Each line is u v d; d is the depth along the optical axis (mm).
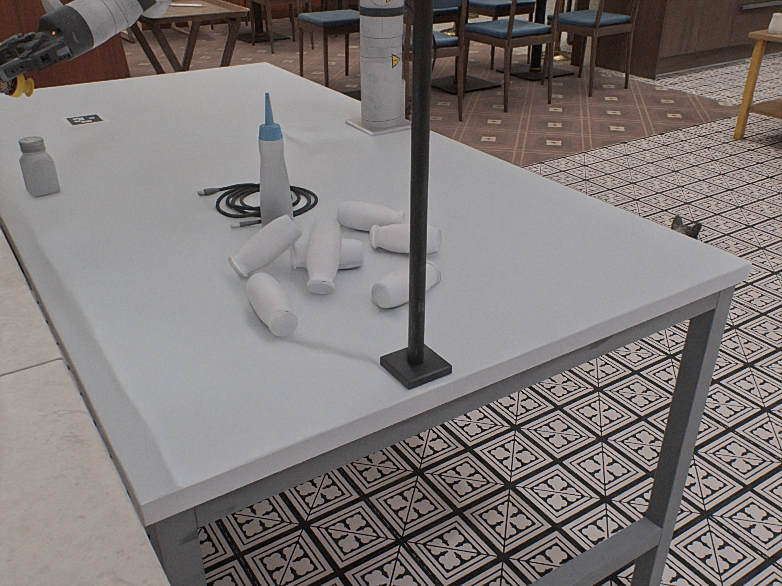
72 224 1200
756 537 1583
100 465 458
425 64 669
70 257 1093
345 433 761
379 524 1611
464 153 1526
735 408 1974
